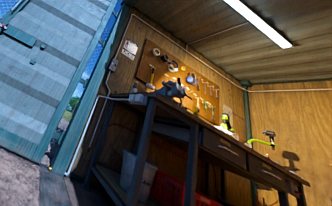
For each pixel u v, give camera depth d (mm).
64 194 884
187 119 974
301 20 1342
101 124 1362
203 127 983
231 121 2020
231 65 2207
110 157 1300
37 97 1274
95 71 1467
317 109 1673
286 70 1867
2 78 1248
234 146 1029
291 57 1701
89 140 1281
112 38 1674
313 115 1676
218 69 2289
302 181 1153
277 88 2048
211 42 2000
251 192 1759
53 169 1091
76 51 1503
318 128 1605
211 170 1649
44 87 1293
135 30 1899
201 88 1986
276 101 1992
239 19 1579
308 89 1792
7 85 1251
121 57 1684
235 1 1387
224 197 1518
